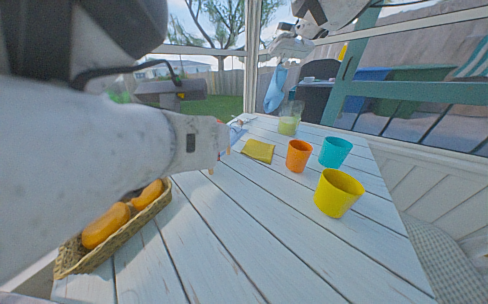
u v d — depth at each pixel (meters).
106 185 0.053
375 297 0.193
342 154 0.382
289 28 0.467
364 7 0.262
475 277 0.313
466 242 0.377
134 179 0.075
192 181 0.430
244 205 0.339
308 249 0.249
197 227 0.302
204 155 0.123
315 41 0.729
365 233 0.263
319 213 0.305
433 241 0.374
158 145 0.094
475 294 0.293
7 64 0.053
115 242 0.262
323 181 0.286
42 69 0.055
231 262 0.242
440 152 0.567
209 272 0.233
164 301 0.207
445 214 0.612
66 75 0.059
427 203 0.642
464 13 0.433
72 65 0.066
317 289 0.204
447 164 0.540
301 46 0.446
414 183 0.648
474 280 0.310
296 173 0.421
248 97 1.179
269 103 0.692
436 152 0.574
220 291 0.211
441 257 0.350
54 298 0.221
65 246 0.243
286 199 0.344
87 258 0.221
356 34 0.614
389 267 0.219
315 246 0.252
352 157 0.465
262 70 3.804
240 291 0.210
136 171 0.073
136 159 0.071
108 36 0.065
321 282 0.211
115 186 0.058
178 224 0.311
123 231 0.266
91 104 0.058
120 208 0.317
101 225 0.279
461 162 0.522
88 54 0.067
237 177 0.429
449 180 0.569
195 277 0.228
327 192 0.279
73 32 0.057
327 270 0.222
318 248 0.249
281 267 0.230
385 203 0.312
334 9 0.275
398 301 0.188
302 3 0.284
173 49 0.523
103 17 0.058
